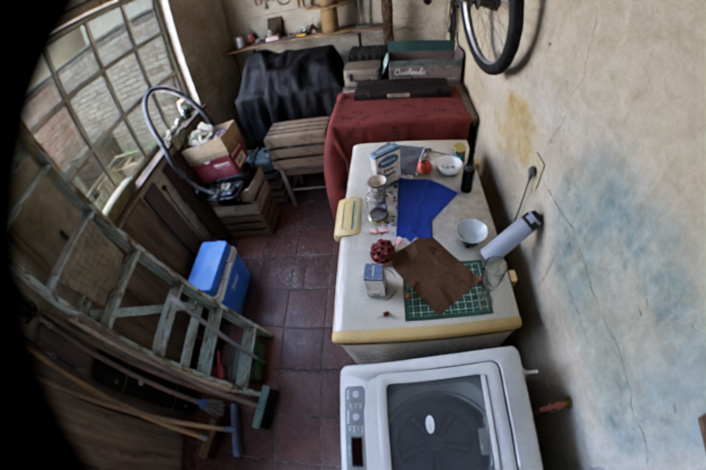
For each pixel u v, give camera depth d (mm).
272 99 1978
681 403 365
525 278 1196
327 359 1650
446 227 1204
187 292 1206
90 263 649
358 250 1115
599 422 618
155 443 896
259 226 2156
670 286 440
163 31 1287
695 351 359
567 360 832
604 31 535
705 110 326
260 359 1506
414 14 2312
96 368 685
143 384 946
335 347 1706
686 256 402
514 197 1279
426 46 2017
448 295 1001
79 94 1791
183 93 1565
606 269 653
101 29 1989
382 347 970
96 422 572
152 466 788
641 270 526
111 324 673
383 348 980
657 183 468
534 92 970
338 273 1057
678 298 417
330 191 1929
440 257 1105
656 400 433
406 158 1461
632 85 493
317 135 1946
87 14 567
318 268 2080
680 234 416
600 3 516
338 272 1060
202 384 1005
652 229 491
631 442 476
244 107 1982
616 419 551
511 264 1364
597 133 649
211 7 1693
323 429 1365
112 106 2151
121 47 1703
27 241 435
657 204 473
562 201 863
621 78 522
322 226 2345
